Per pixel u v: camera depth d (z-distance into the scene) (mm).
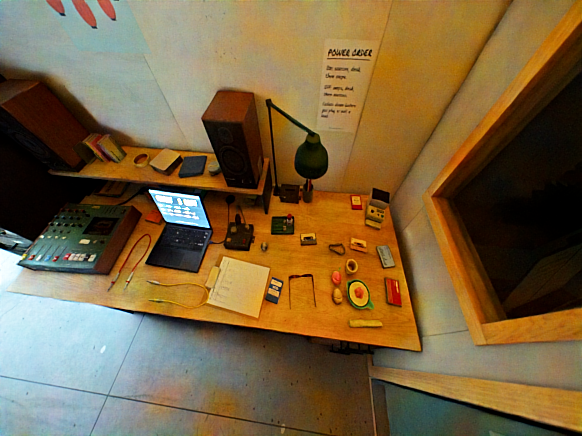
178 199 894
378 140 873
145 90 822
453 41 589
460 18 550
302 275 862
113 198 1143
